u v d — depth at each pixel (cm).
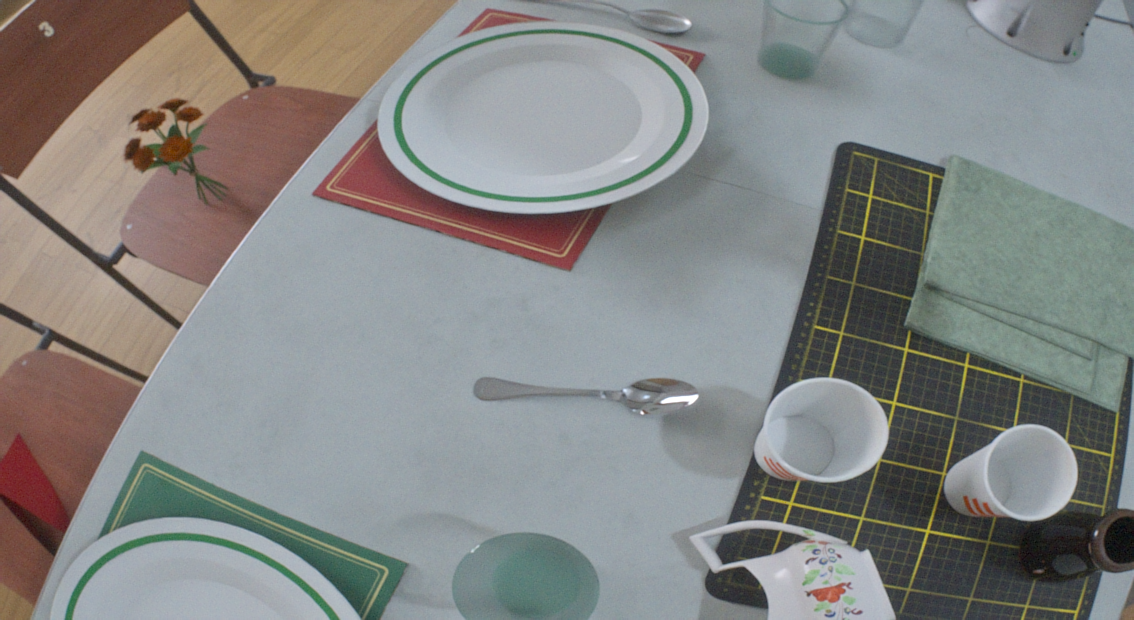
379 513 45.6
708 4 67.0
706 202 55.8
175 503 45.1
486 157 56.6
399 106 57.7
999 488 44.2
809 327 50.7
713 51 63.6
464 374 49.8
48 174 151.7
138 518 44.4
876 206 55.3
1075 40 62.6
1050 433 39.1
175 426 48.1
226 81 162.2
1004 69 64.0
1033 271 51.7
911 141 58.9
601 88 59.9
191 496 45.3
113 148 154.0
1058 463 39.5
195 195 92.3
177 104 76.6
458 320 51.6
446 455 47.3
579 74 60.7
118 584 40.8
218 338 51.2
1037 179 57.3
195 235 89.3
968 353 49.6
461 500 46.0
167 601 41.3
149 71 166.5
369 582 43.0
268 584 41.2
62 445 76.3
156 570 41.7
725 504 45.6
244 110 99.2
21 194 75.0
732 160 57.6
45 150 155.7
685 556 44.2
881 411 40.0
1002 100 61.8
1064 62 65.0
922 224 54.6
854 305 51.4
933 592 42.0
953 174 55.4
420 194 55.9
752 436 47.6
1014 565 42.4
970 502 41.2
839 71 62.7
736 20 65.9
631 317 51.6
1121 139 60.2
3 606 104.2
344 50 165.0
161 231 89.7
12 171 71.5
